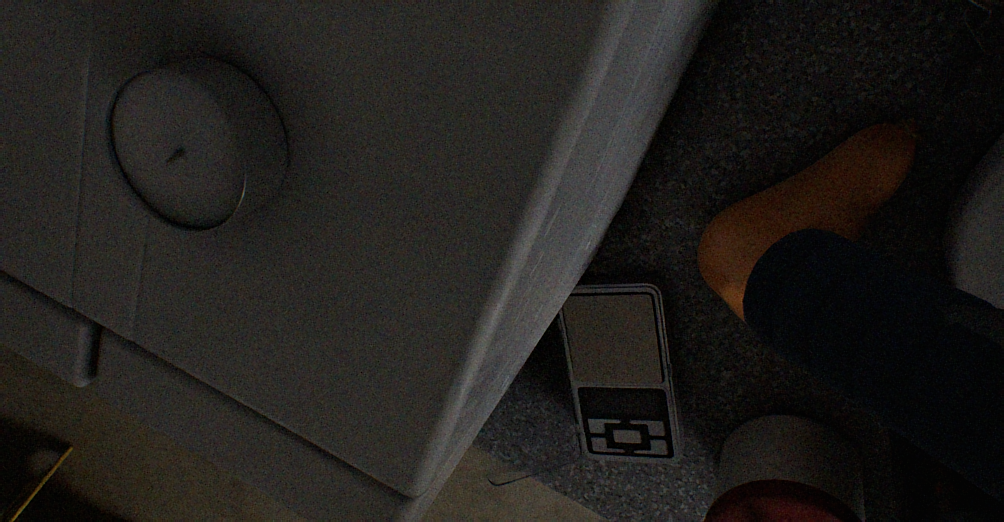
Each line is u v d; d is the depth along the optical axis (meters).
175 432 0.245
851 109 0.393
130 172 0.186
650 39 0.199
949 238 0.374
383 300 0.195
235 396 0.227
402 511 0.225
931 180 0.394
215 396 0.233
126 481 2.249
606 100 0.178
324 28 0.172
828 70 0.390
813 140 0.405
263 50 0.179
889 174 0.369
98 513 2.357
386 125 0.176
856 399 0.083
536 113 0.163
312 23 0.172
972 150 0.383
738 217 0.387
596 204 0.284
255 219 0.199
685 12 0.249
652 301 0.451
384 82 0.172
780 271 0.090
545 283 0.249
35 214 0.225
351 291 0.198
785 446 0.438
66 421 2.233
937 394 0.072
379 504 0.227
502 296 0.185
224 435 0.238
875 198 0.372
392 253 0.189
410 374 0.202
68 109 0.205
